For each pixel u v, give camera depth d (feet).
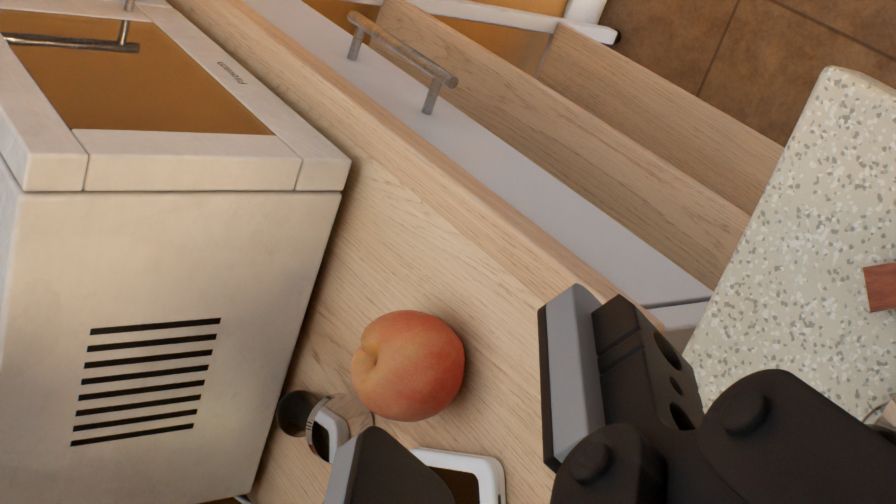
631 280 2.234
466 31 5.060
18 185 2.101
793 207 1.503
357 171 2.656
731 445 0.298
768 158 4.197
